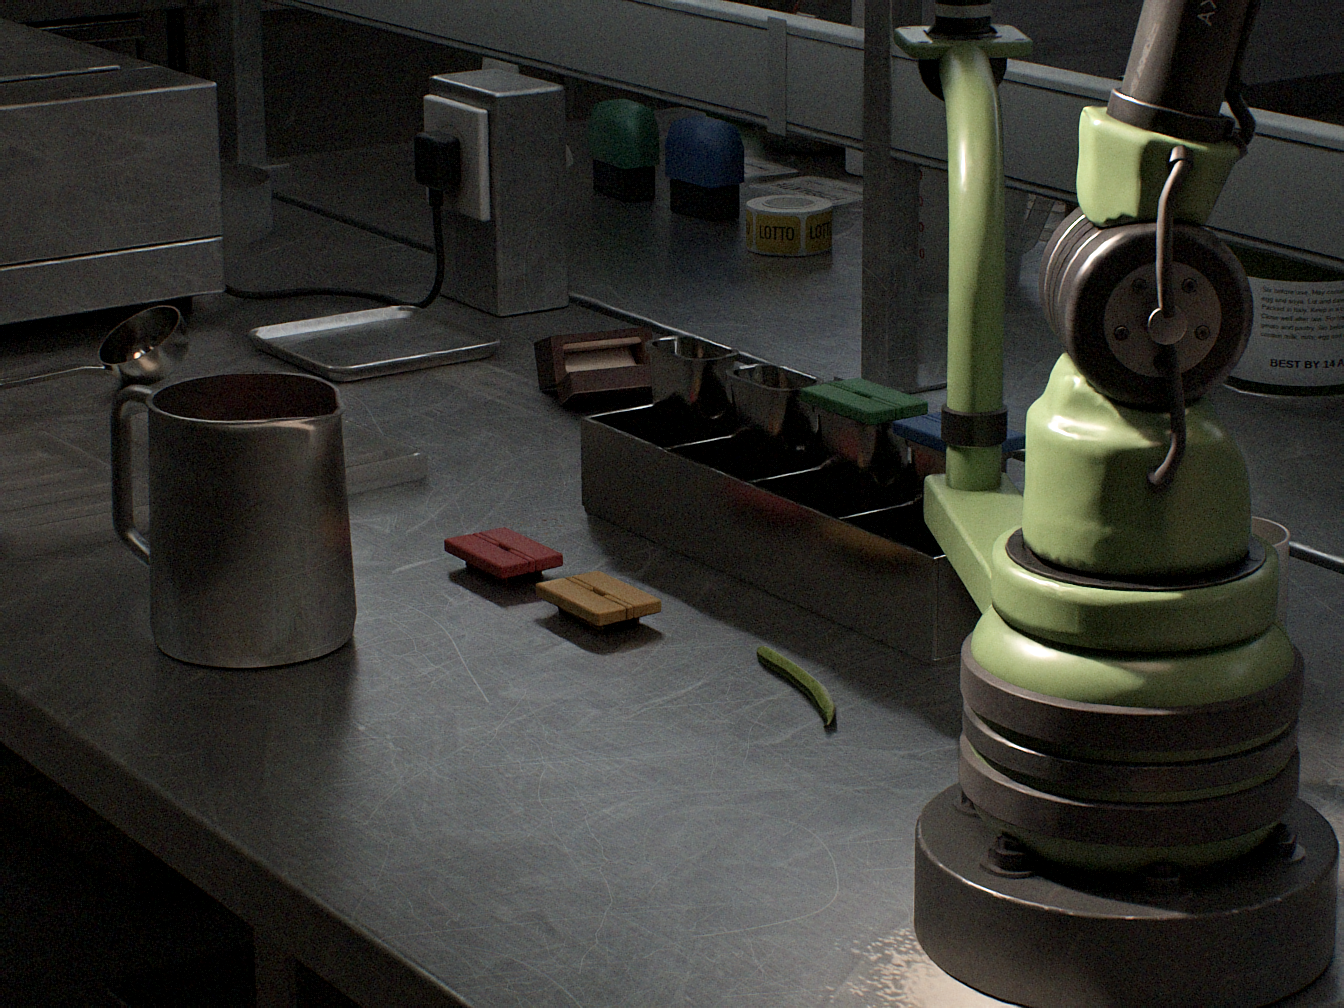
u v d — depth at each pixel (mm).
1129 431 1312
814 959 1393
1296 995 1357
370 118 4513
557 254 2499
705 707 1684
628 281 2600
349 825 1537
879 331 2268
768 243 2680
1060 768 1331
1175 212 1297
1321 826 1405
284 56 4417
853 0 2963
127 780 1611
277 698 1700
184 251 2478
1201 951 1324
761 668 1739
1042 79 2088
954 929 1365
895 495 1832
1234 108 1322
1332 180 1892
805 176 2991
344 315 2451
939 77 1672
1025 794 1342
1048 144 2093
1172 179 1283
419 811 1553
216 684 1721
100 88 2438
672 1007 1349
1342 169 1884
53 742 1683
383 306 2524
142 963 2222
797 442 1892
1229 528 1331
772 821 1538
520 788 1580
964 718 1384
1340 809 1548
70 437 2177
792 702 1690
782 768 1602
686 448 1932
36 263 2413
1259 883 1348
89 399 2269
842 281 2595
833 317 2481
